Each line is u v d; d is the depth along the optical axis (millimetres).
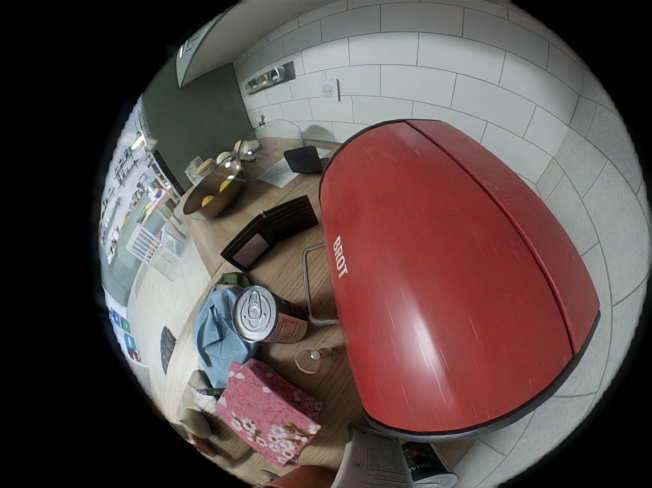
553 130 182
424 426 66
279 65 334
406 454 90
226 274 248
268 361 187
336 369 192
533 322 68
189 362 140
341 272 170
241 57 286
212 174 384
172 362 117
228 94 433
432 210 128
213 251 299
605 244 73
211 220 360
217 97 388
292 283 266
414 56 230
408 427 72
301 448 74
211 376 135
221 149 594
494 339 73
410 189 145
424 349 91
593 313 51
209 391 97
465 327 85
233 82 405
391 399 91
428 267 112
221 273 268
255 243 264
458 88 254
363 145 215
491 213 115
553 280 75
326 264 288
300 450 72
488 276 92
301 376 181
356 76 328
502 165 158
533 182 311
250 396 104
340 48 257
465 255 104
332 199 223
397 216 140
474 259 101
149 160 909
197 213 273
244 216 360
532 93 157
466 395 64
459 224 116
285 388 133
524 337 66
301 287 263
